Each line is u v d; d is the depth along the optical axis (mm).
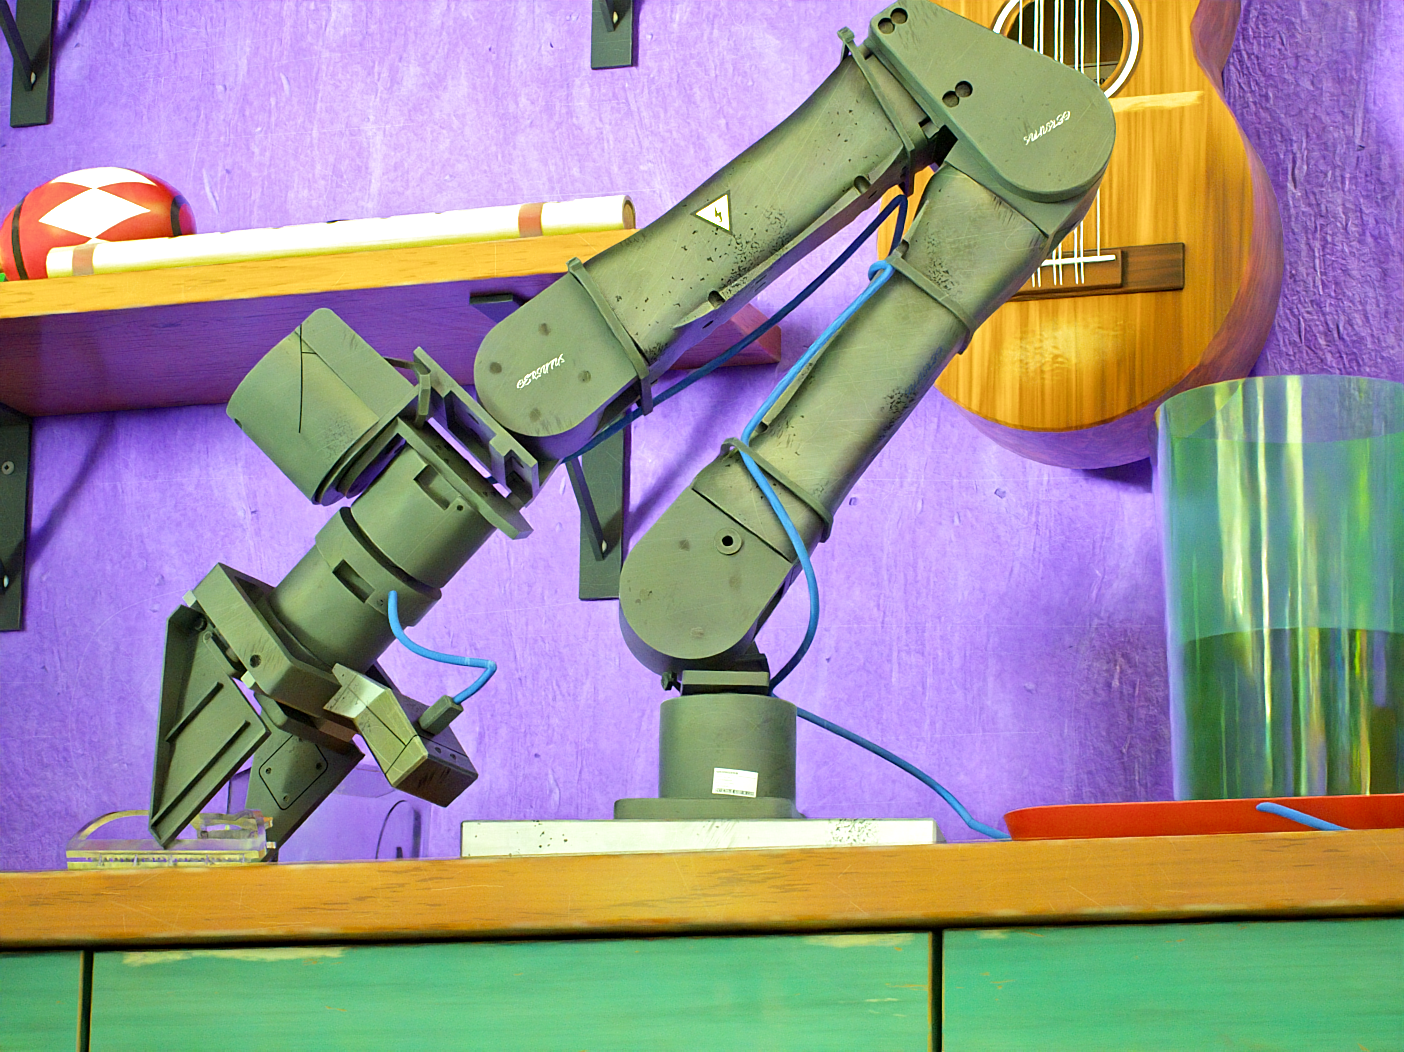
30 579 2345
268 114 2358
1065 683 2135
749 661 1875
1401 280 2122
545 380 1859
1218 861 1621
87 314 2146
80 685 2321
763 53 2265
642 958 1711
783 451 1847
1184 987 1635
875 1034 1672
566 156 2291
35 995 1798
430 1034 1734
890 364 1858
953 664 2157
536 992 1723
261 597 1872
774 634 2193
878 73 1884
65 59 2410
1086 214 1946
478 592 2253
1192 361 2036
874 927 1689
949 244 1869
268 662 1823
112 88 2395
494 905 1715
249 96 2365
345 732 1876
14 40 2390
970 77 1871
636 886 1697
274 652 1823
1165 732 2113
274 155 2351
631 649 1875
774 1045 1685
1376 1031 1607
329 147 2341
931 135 1882
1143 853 1631
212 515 2316
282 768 1904
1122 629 2132
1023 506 2163
